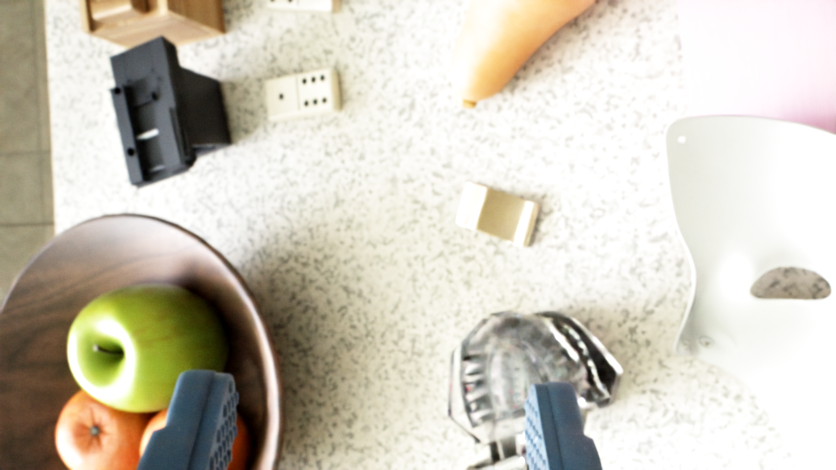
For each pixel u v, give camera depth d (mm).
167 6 567
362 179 577
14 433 613
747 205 448
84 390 593
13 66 1691
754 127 418
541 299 537
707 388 503
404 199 567
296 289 599
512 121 539
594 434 528
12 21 1687
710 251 457
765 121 415
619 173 517
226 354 585
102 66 647
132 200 643
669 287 509
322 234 590
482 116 546
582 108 523
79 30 653
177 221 631
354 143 578
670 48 504
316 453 598
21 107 1689
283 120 593
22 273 592
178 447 190
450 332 559
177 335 548
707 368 503
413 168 564
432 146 559
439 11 553
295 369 601
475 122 548
